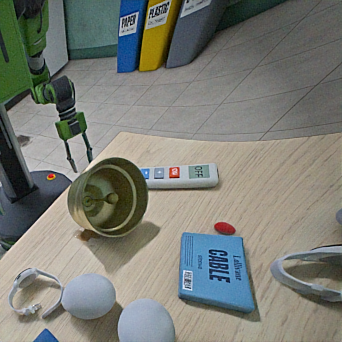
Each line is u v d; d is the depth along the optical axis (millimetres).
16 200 1329
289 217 387
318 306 320
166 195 466
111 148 600
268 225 385
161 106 1977
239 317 321
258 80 1794
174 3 2089
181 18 2092
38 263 446
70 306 331
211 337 313
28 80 811
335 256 323
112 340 336
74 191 399
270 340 305
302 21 1972
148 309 290
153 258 394
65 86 787
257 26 2134
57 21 2702
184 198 451
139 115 1989
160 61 2299
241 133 1558
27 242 485
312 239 364
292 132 1460
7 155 1152
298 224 378
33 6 751
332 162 428
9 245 1256
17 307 403
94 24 2744
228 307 322
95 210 468
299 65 1748
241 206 413
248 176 446
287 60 1810
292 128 1477
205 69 2078
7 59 749
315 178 417
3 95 801
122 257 409
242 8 2226
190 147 529
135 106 2085
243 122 1609
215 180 437
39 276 428
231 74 1928
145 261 394
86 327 355
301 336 306
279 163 448
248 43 2062
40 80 1004
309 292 318
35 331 371
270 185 425
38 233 492
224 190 440
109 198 384
